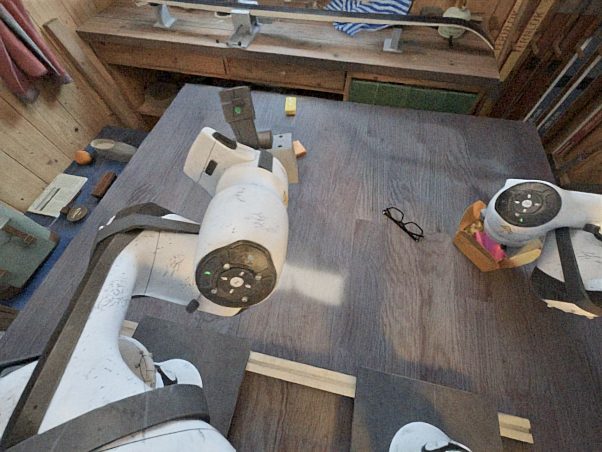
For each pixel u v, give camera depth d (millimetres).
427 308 683
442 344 640
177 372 523
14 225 926
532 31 1132
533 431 552
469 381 600
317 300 700
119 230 237
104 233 238
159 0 1176
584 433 548
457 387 594
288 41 1166
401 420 529
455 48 1104
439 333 652
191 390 159
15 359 267
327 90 1236
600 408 569
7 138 1114
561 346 631
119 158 1368
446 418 529
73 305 177
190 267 265
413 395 550
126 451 121
